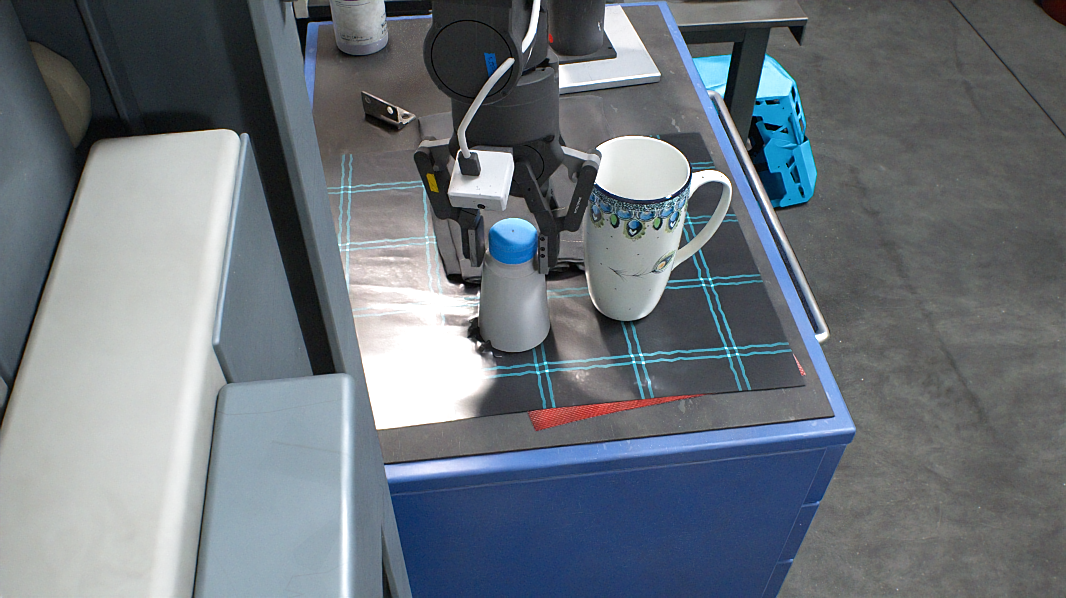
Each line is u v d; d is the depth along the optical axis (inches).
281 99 9.73
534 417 28.54
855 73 111.21
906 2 123.40
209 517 6.88
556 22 40.50
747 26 51.35
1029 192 96.28
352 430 7.48
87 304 7.80
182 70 11.04
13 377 7.79
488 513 29.16
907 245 90.43
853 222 92.65
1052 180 97.73
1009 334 82.54
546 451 27.87
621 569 33.32
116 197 8.75
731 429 28.47
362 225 34.41
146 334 7.58
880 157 99.97
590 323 31.17
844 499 70.80
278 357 10.34
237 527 6.81
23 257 8.18
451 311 31.50
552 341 30.61
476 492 28.15
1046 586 65.79
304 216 10.95
